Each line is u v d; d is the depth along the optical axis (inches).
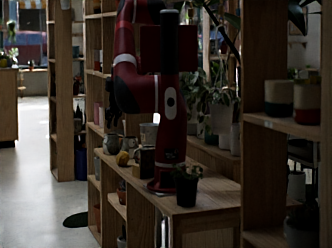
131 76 99.83
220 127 96.52
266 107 79.54
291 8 131.73
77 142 267.66
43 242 176.62
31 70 585.98
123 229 154.50
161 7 109.04
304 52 643.08
